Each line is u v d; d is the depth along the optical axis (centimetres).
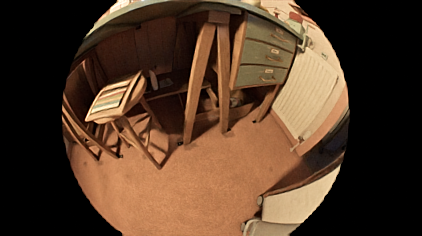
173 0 13.5
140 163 61.7
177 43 73.4
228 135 81.1
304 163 61.3
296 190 16.3
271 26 27.1
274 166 63.9
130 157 63.1
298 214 9.5
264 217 22.6
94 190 33.5
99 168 49.3
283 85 66.7
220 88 50.2
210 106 99.7
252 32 28.8
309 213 6.2
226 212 45.2
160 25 63.2
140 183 52.5
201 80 42.4
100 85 72.3
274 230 11.9
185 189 54.6
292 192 17.5
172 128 82.6
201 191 54.5
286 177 56.6
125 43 60.2
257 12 19.9
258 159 68.4
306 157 64.8
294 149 71.7
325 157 59.0
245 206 47.0
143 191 49.3
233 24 30.3
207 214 44.4
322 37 19.4
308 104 48.4
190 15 36.0
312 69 37.8
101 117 24.3
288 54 40.5
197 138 78.4
